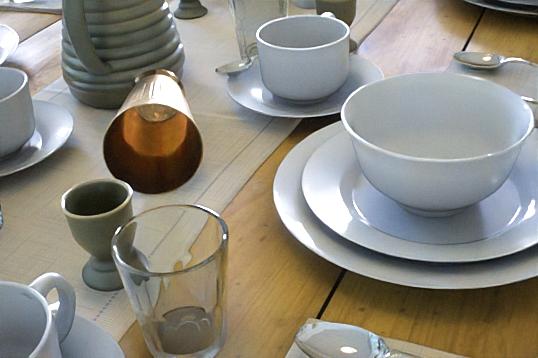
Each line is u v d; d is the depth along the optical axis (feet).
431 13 3.143
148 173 2.175
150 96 2.073
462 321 1.595
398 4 3.261
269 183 2.115
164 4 2.573
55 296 1.765
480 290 1.673
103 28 2.436
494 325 1.576
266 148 2.275
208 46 3.000
